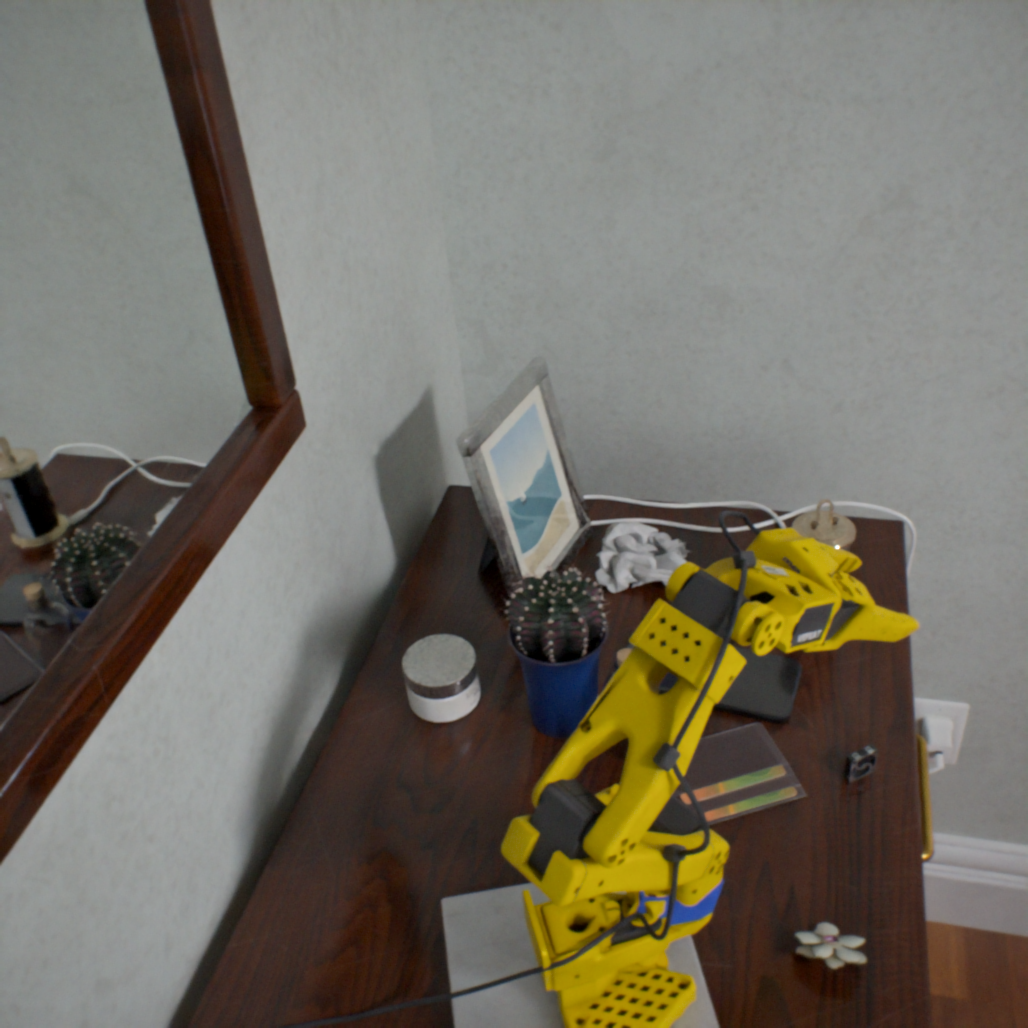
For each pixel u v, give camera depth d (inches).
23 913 23.76
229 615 31.65
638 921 27.17
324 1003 29.54
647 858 24.16
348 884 32.41
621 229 45.62
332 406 37.54
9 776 21.37
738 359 47.94
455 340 50.45
